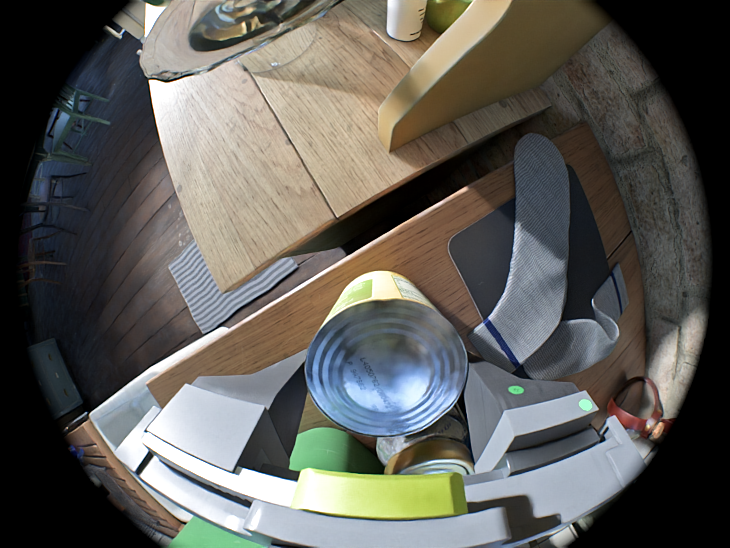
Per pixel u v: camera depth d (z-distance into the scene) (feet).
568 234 0.626
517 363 0.650
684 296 0.370
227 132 0.786
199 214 0.815
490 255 0.645
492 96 0.648
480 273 0.650
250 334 0.701
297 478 0.185
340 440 0.650
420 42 0.725
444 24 0.624
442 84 0.444
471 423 0.290
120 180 3.740
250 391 0.258
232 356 0.711
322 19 0.729
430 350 0.343
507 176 0.632
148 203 3.736
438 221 0.652
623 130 0.457
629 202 0.587
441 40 0.356
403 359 0.344
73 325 4.245
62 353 4.407
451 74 0.410
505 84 0.575
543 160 0.605
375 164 0.776
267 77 0.763
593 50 0.358
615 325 0.514
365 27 0.728
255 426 0.201
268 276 3.691
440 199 2.991
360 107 0.761
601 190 0.611
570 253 0.630
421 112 0.557
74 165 3.815
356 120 0.766
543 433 0.169
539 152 0.606
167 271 3.812
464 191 0.644
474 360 0.349
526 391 0.233
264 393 0.257
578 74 0.497
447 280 0.663
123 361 4.109
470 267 0.650
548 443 0.172
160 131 0.797
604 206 0.615
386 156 0.772
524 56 0.406
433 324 0.340
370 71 0.747
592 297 0.636
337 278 0.676
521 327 0.644
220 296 3.761
